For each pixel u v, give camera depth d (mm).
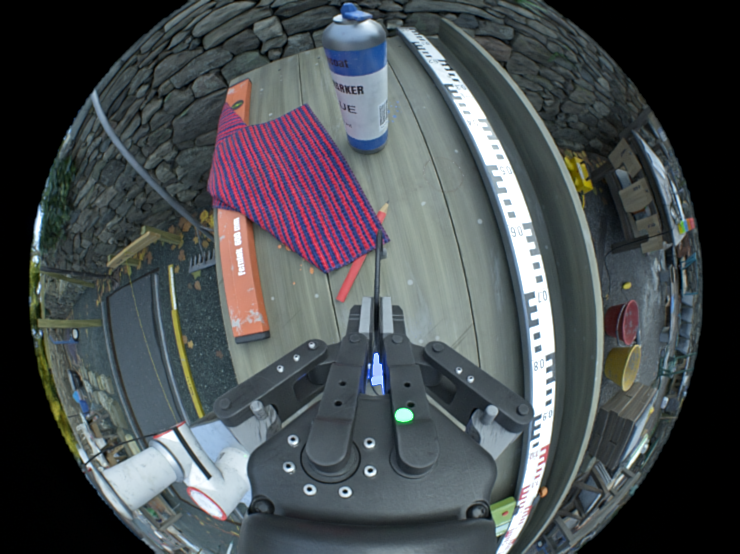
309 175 366
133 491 99
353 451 65
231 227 349
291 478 55
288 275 364
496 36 390
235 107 364
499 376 334
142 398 1332
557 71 435
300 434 70
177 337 1217
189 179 971
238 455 482
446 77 327
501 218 313
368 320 128
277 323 363
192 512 1215
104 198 646
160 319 1303
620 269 1032
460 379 89
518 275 302
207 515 1198
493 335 338
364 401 84
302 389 109
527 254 300
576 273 278
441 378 110
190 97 496
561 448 292
